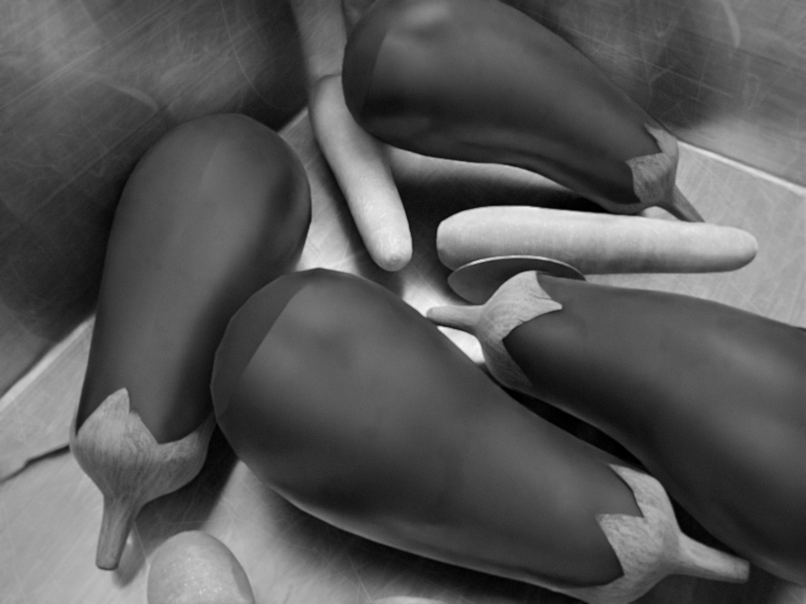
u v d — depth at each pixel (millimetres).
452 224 469
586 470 335
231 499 398
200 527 389
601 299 384
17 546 380
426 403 318
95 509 393
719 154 557
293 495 330
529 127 463
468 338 461
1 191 375
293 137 567
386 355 317
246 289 387
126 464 347
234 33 482
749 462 321
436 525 325
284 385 309
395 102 451
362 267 493
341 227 513
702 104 539
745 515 326
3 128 362
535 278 407
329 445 309
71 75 385
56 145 394
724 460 328
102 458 347
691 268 445
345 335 315
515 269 459
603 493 330
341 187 497
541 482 327
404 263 455
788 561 324
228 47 482
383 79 447
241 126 425
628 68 551
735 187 543
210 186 389
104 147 425
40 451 405
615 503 329
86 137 410
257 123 439
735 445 325
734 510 329
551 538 325
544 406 432
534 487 326
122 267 374
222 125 421
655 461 359
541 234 452
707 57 514
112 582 371
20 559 376
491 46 442
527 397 436
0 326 409
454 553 335
